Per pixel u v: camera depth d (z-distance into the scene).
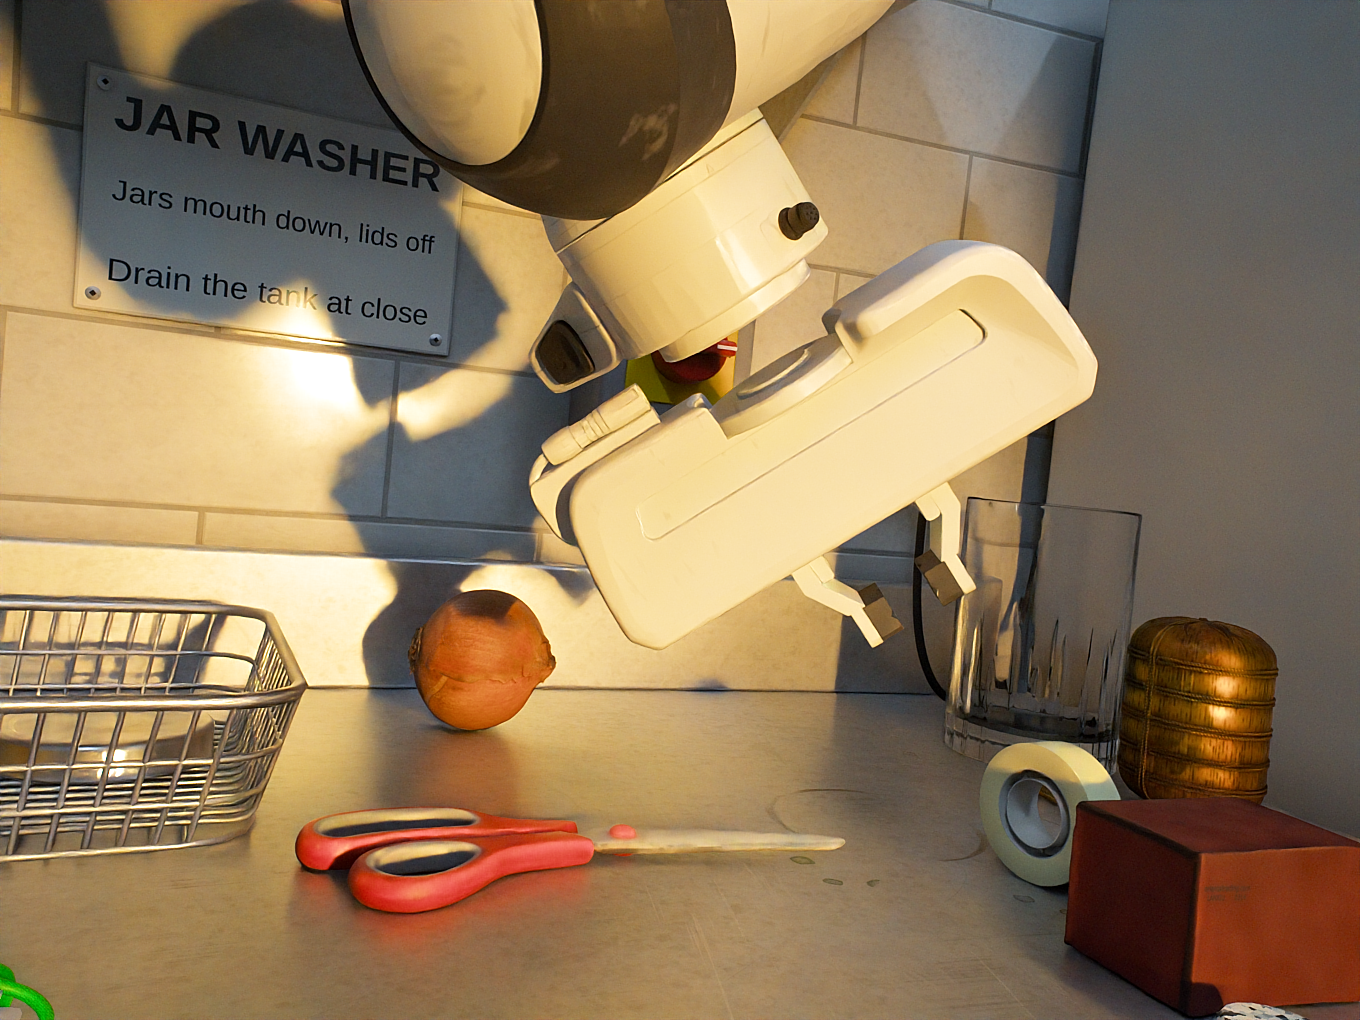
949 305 0.415
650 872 0.445
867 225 0.839
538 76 0.257
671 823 0.505
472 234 0.730
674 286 0.389
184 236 0.666
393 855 0.415
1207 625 0.607
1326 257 0.685
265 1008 0.323
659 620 0.442
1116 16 0.855
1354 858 0.402
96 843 0.431
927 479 0.432
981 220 0.877
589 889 0.423
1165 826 0.398
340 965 0.350
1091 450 0.836
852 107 0.828
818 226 0.408
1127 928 0.396
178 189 0.663
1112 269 0.833
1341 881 0.400
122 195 0.653
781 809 0.541
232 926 0.371
